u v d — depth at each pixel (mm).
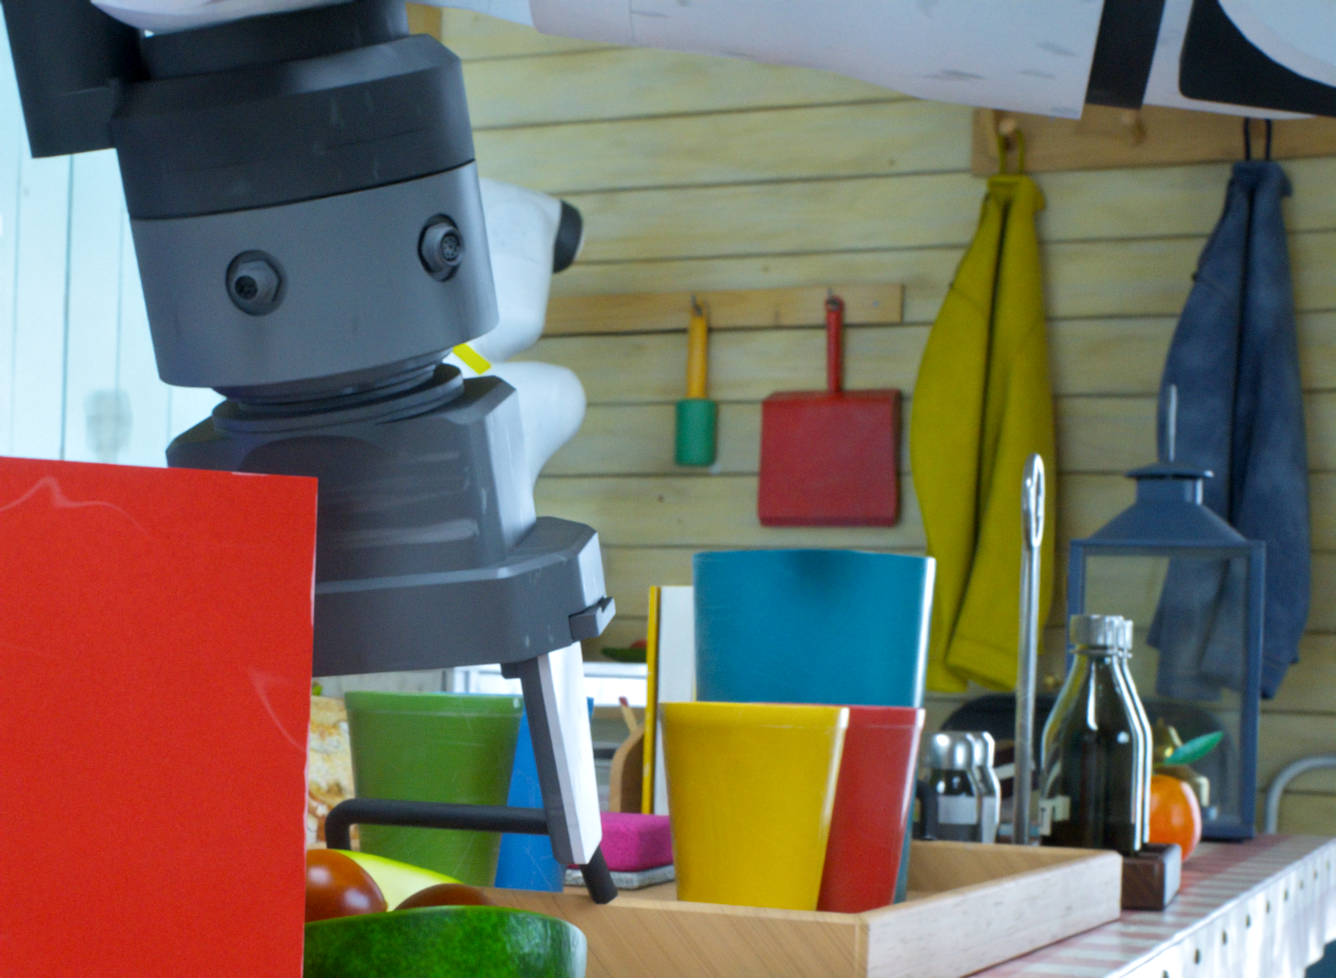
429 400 610
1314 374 3570
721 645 1199
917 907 921
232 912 586
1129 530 2006
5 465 557
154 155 585
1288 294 3485
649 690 1440
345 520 616
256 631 587
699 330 3907
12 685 559
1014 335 3601
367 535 615
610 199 4028
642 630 4003
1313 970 3503
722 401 3950
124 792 572
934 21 535
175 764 578
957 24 534
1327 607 3562
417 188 585
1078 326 3712
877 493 3789
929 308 3807
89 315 3817
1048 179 3731
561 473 4064
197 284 590
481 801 1011
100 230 3809
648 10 558
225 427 618
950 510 3557
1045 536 3546
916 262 3816
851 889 1043
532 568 610
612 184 4027
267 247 579
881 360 3838
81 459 3823
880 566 1174
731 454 3940
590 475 4047
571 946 669
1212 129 3612
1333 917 2031
